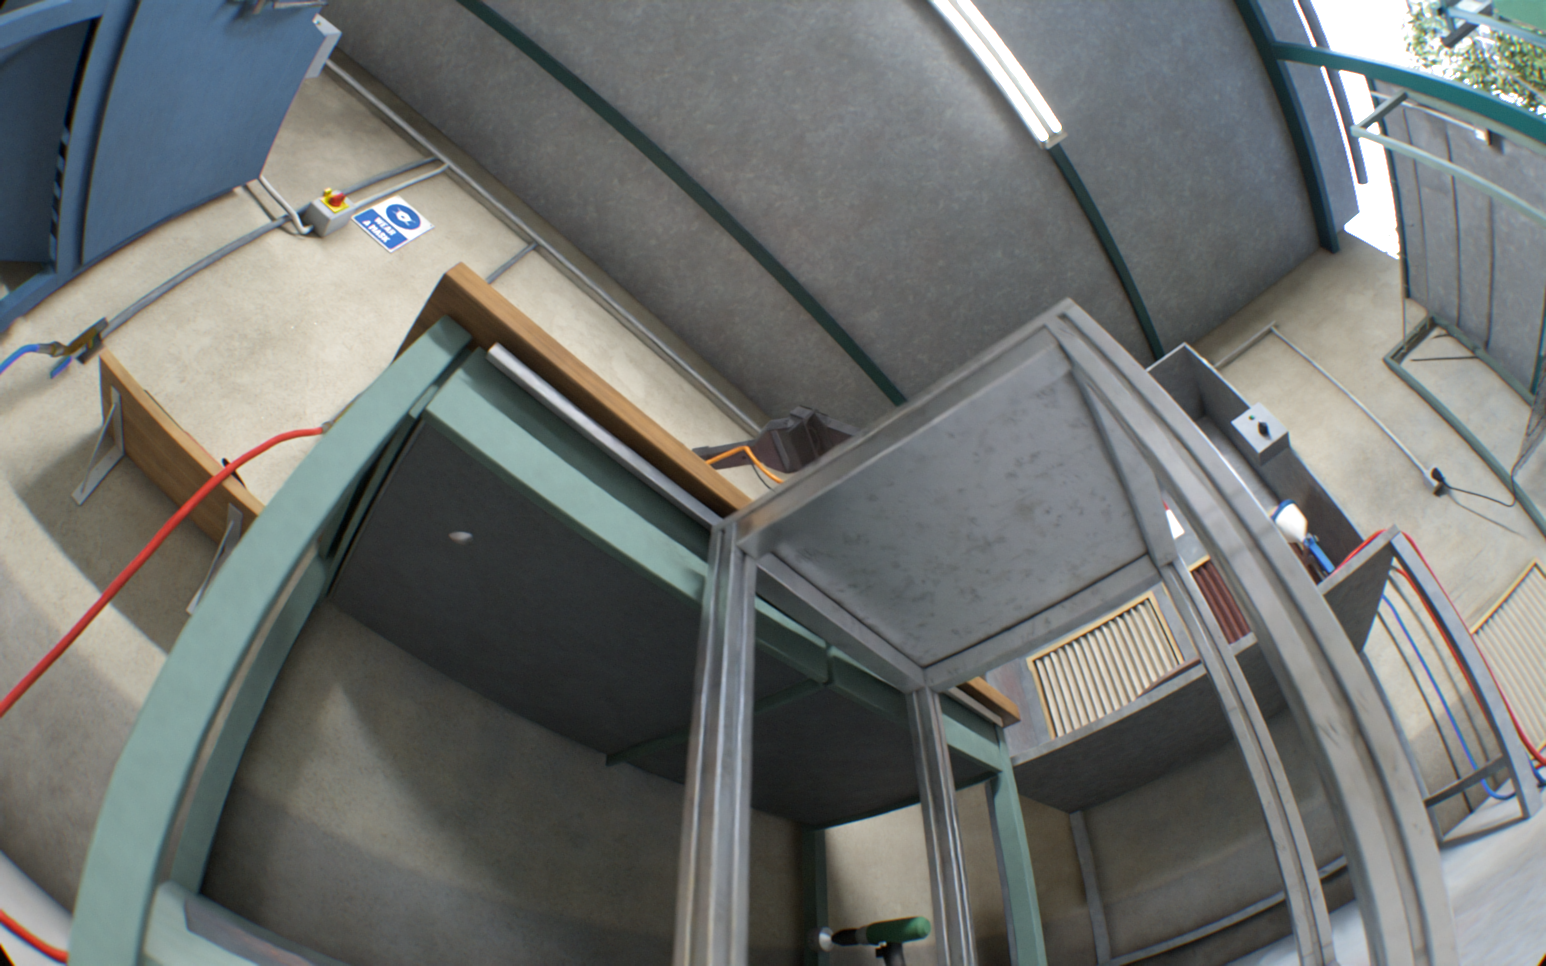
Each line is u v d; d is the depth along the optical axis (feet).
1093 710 5.262
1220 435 5.902
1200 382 5.792
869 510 2.147
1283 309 6.557
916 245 7.169
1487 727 1.724
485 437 1.710
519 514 1.891
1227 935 2.933
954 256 7.244
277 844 1.518
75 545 1.191
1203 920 3.258
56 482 1.146
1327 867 2.503
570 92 5.733
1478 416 3.036
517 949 2.125
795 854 4.175
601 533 1.917
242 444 2.411
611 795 3.328
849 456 1.942
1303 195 5.776
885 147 6.315
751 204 6.843
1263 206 6.090
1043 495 2.105
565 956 2.291
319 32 2.170
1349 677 0.529
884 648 2.632
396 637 2.477
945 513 2.160
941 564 2.347
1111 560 2.368
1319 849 2.777
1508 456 2.480
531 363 1.971
